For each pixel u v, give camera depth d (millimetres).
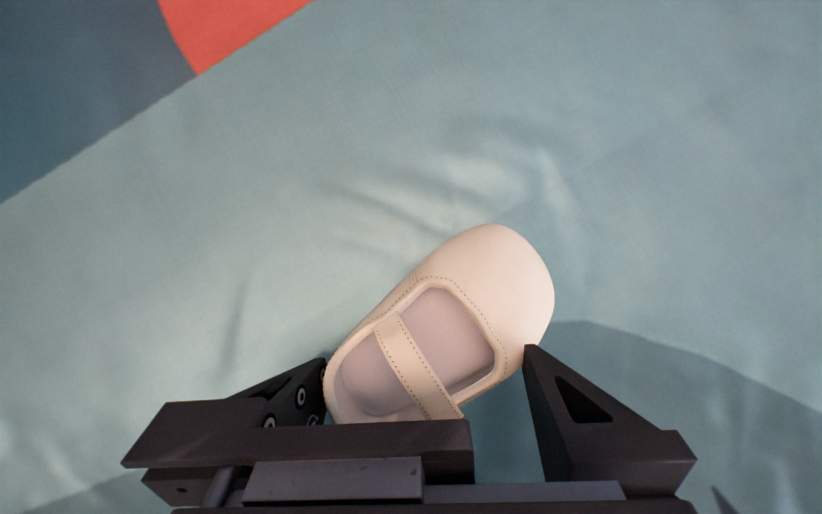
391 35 170
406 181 162
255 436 78
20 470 146
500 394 151
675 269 158
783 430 150
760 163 164
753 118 166
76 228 158
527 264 136
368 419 138
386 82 167
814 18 173
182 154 162
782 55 170
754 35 171
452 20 171
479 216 160
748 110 167
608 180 162
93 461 147
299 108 165
